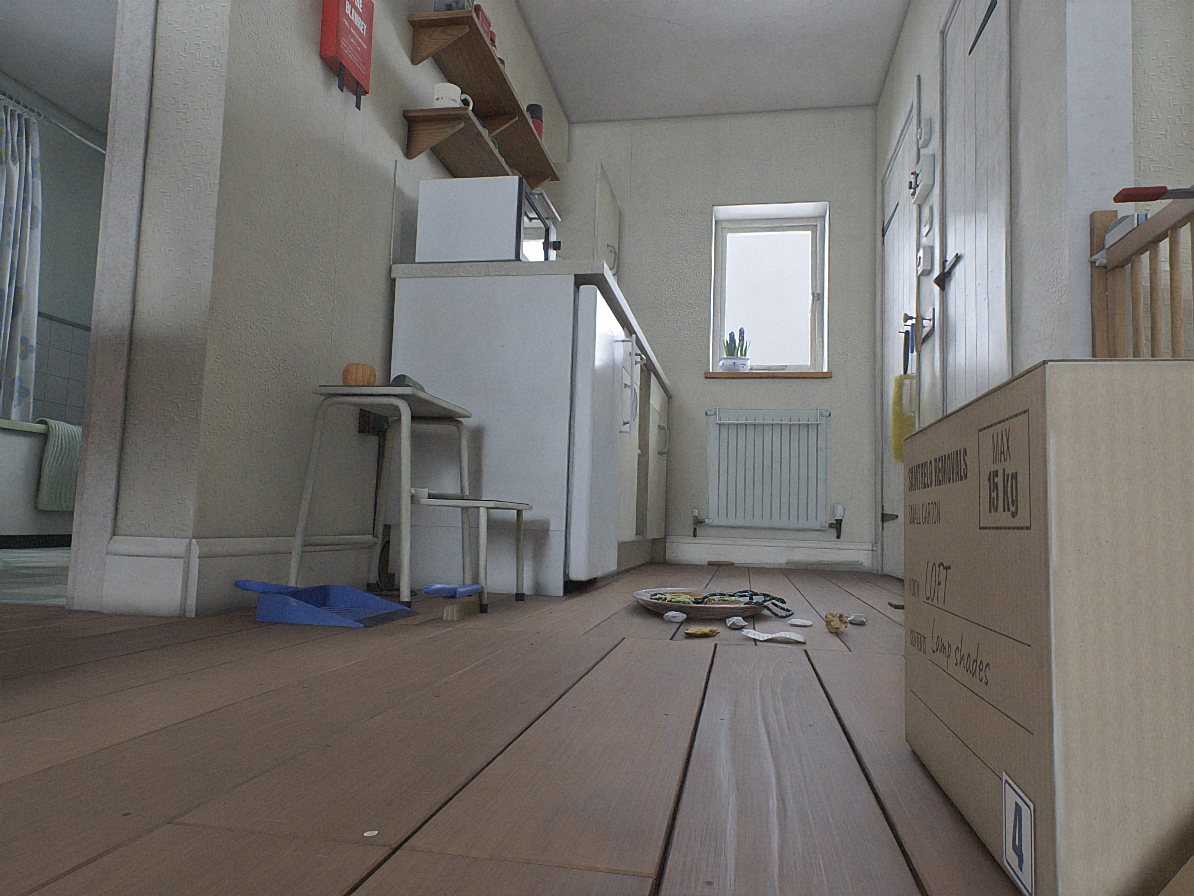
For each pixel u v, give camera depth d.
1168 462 0.403
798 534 4.217
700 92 4.281
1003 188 2.103
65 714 0.788
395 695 0.911
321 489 2.003
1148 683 0.396
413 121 2.463
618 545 3.190
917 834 0.547
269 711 0.821
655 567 3.837
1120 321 1.599
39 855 0.471
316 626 1.448
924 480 0.692
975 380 2.383
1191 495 0.400
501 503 1.786
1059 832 0.397
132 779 0.605
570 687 0.997
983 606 0.518
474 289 2.310
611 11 3.634
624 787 0.619
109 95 4.547
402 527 1.729
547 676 1.050
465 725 0.788
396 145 2.398
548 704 0.891
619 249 4.538
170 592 1.517
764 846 0.515
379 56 2.282
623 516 2.853
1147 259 1.701
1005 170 2.095
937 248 2.820
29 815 0.531
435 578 2.249
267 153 1.761
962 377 2.526
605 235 4.115
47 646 1.163
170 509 1.553
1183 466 0.402
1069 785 0.398
